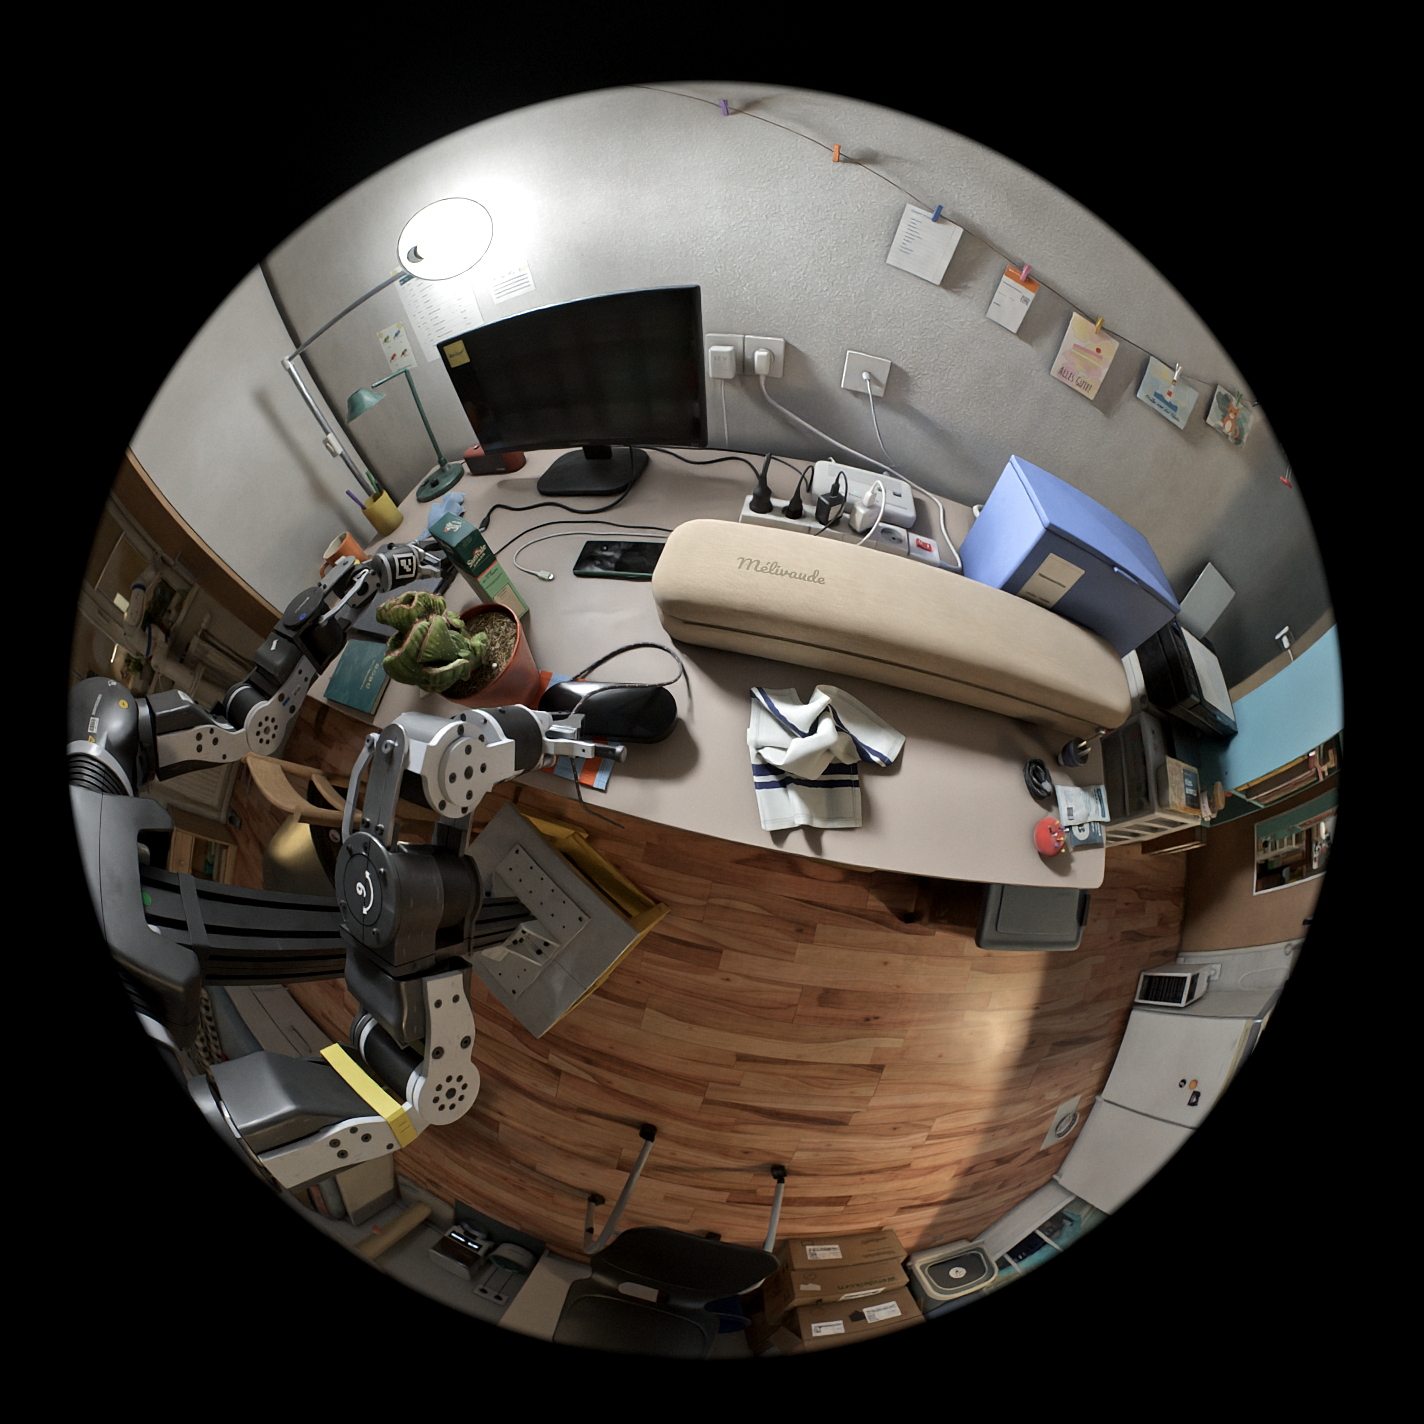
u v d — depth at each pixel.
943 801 0.412
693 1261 0.269
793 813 0.399
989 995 0.855
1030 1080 0.665
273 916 0.149
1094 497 0.447
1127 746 0.617
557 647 0.510
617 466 0.649
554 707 0.436
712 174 0.152
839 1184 0.610
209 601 0.873
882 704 0.461
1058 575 0.357
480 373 0.427
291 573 0.650
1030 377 0.323
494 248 0.257
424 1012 0.139
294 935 0.163
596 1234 0.500
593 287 0.378
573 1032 0.900
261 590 0.558
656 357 0.408
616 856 1.109
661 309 0.330
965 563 0.535
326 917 0.210
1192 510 0.273
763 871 1.079
